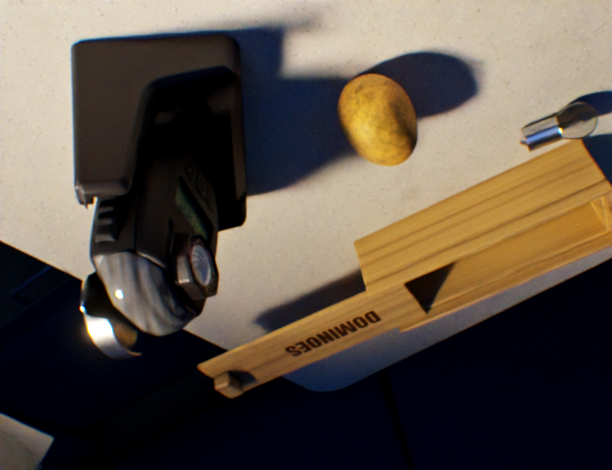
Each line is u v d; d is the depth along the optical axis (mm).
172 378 1161
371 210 452
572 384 871
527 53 370
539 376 900
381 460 985
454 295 483
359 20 334
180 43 318
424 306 489
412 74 367
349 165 414
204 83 311
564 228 469
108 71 303
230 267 473
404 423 992
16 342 998
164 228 292
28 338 992
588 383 861
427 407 974
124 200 295
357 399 1047
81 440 1289
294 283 502
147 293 283
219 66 310
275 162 401
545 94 397
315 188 425
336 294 524
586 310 898
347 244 476
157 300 285
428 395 980
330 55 348
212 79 311
